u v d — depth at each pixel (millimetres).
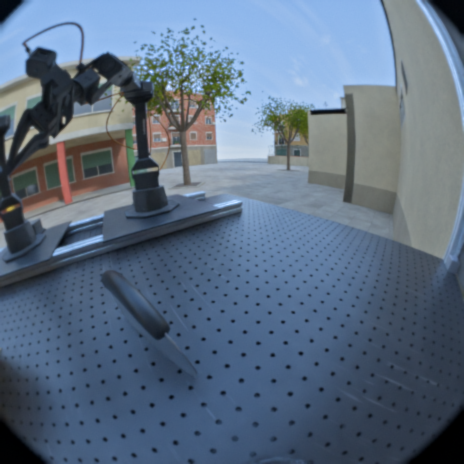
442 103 203
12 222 263
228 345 185
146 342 182
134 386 118
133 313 116
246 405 108
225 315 233
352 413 67
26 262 242
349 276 280
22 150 90
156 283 302
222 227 545
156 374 140
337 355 144
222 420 93
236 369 152
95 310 219
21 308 155
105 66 145
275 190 5332
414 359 82
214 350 179
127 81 238
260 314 231
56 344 131
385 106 2252
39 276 267
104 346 160
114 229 442
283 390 120
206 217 593
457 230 166
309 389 114
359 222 2627
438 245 351
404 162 1764
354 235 436
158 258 386
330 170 5875
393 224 2345
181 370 152
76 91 124
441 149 339
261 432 76
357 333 165
